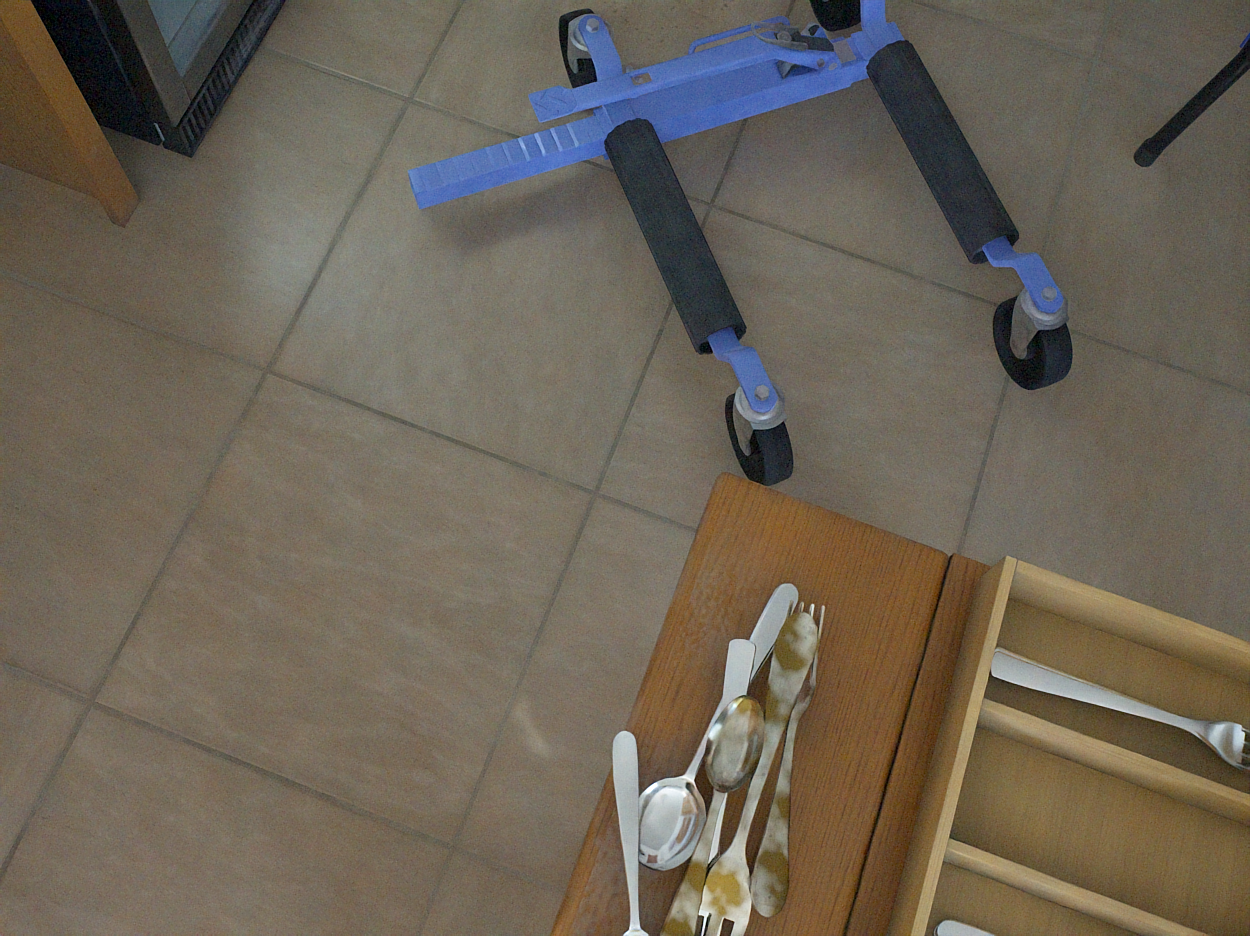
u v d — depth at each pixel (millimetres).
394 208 1693
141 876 1371
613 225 1702
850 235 1716
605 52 1626
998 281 1702
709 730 697
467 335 1630
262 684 1453
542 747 1444
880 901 684
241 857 1383
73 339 1599
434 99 1761
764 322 1660
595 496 1559
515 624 1495
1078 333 1679
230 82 1724
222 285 1638
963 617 745
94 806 1395
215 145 1714
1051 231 1735
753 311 1665
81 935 1346
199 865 1378
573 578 1519
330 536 1522
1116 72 1841
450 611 1496
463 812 1413
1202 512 1594
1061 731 677
